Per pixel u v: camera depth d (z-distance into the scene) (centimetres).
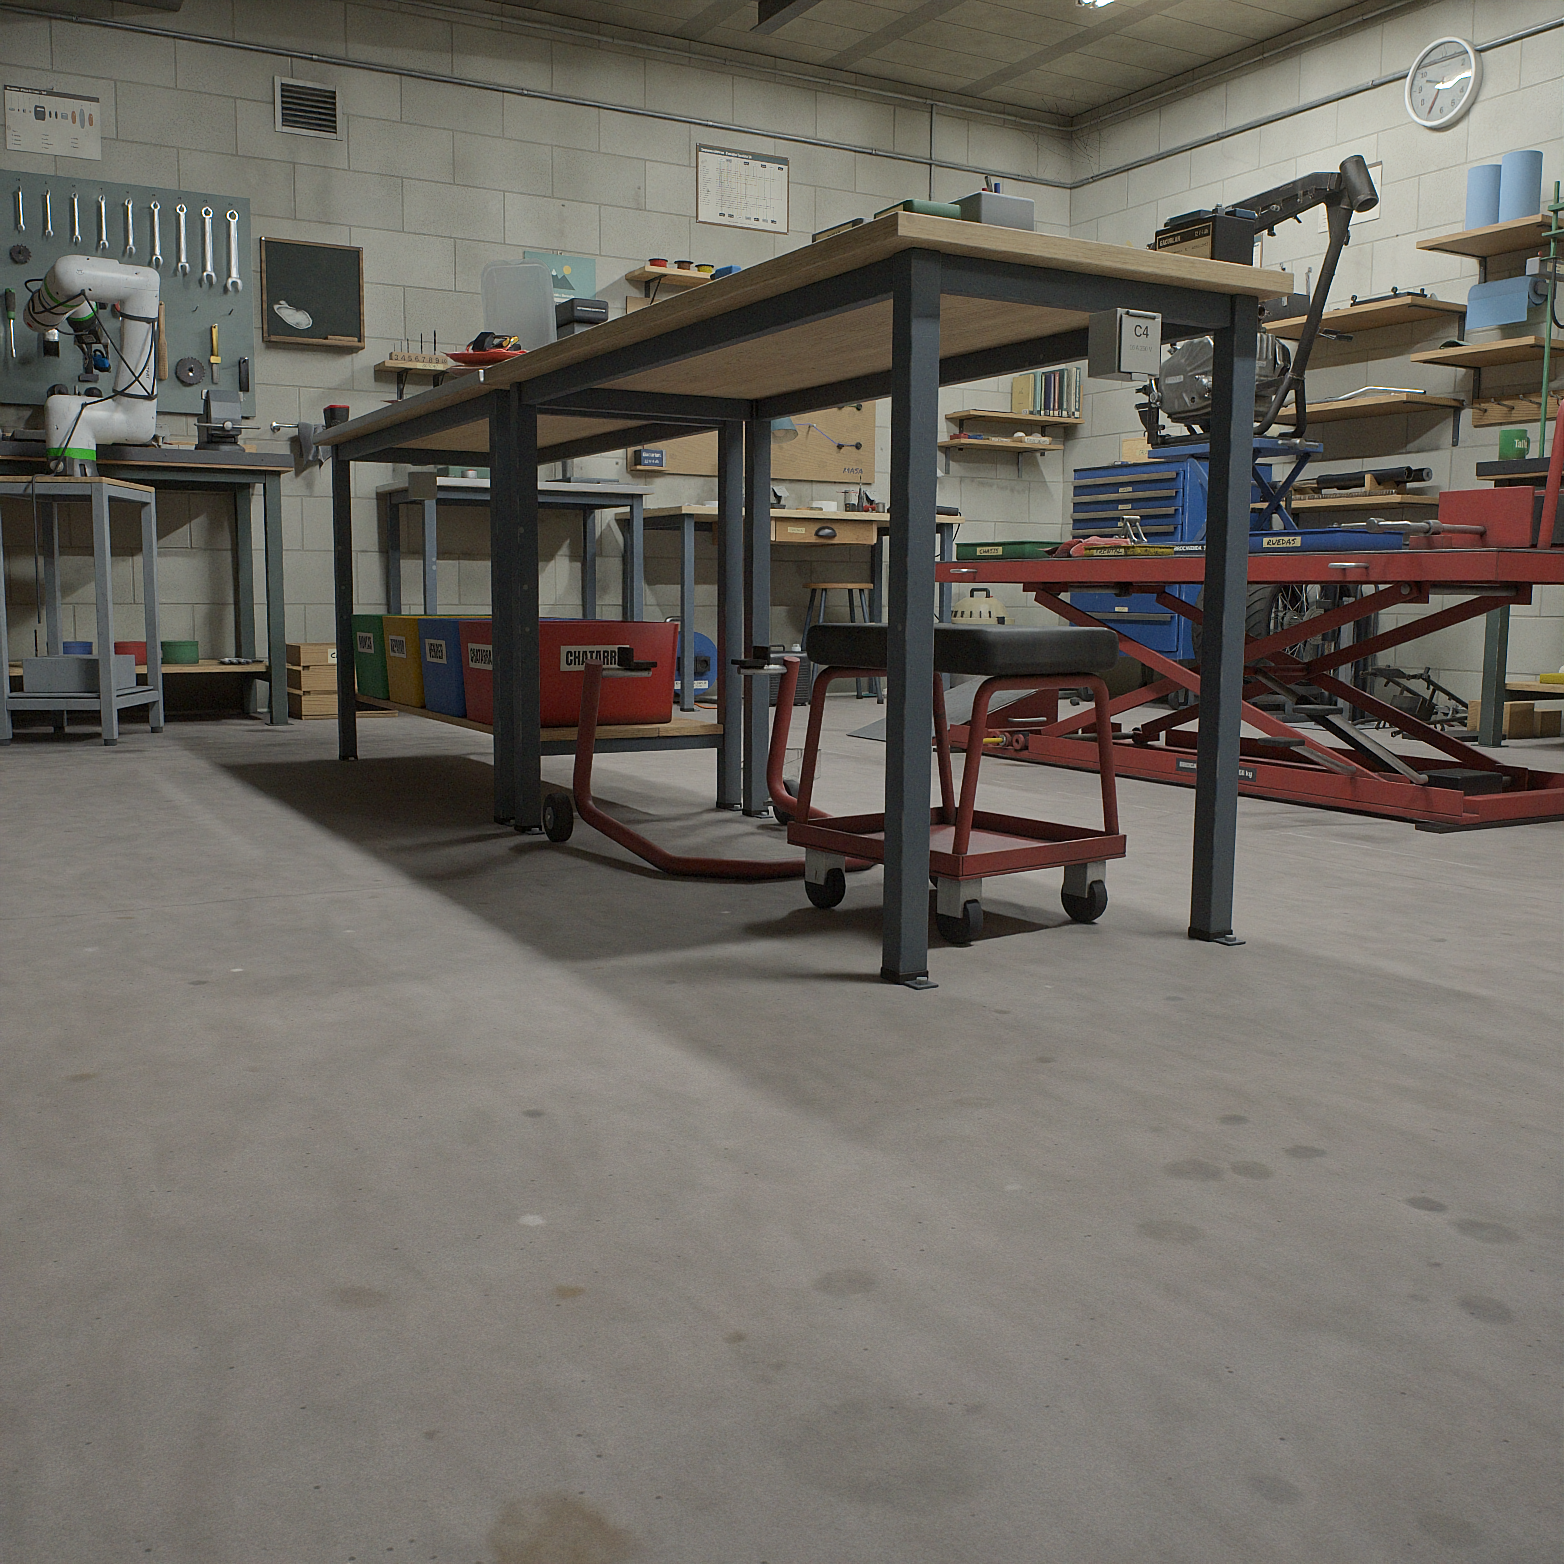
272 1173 120.2
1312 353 611.1
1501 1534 74.5
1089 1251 107.2
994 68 659.8
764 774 316.3
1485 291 528.2
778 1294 100.3
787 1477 79.3
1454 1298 100.1
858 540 625.2
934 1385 88.8
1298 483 592.2
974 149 702.5
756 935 206.3
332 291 571.3
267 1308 97.4
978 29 614.2
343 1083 142.5
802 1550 73.2
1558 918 221.3
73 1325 94.7
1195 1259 106.0
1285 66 614.2
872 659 211.3
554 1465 80.2
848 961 192.1
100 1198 114.7
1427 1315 97.7
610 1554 72.7
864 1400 87.0
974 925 199.4
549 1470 79.7
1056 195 727.6
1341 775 329.1
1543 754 460.5
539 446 406.9
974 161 703.2
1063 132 725.4
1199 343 375.8
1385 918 220.5
